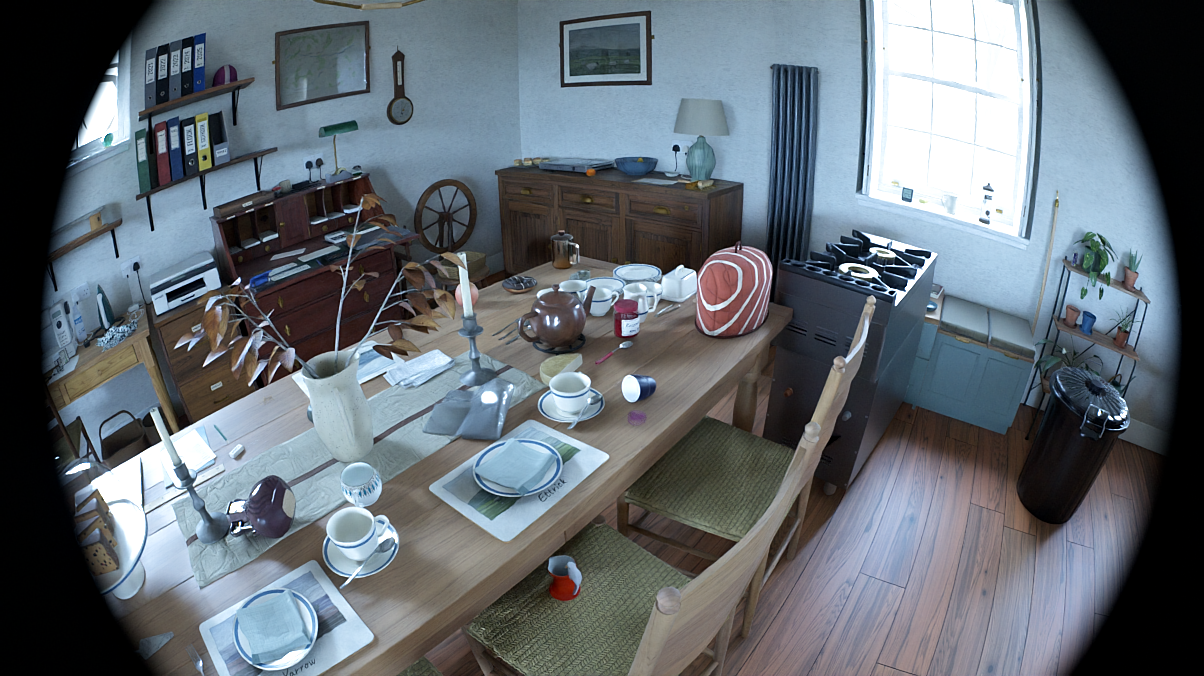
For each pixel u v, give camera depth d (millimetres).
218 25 1815
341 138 2829
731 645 1341
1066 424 1403
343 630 610
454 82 3372
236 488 860
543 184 3442
